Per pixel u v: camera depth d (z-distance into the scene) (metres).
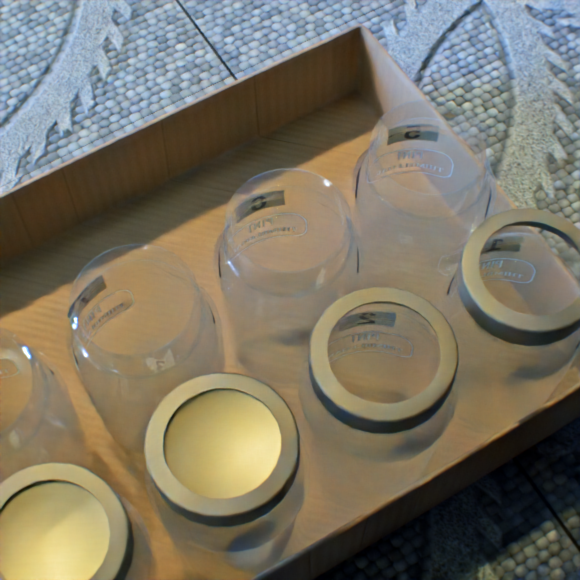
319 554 0.563
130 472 0.634
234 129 0.722
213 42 0.789
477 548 0.615
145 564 0.608
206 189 0.725
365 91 0.750
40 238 0.701
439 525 0.622
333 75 0.734
